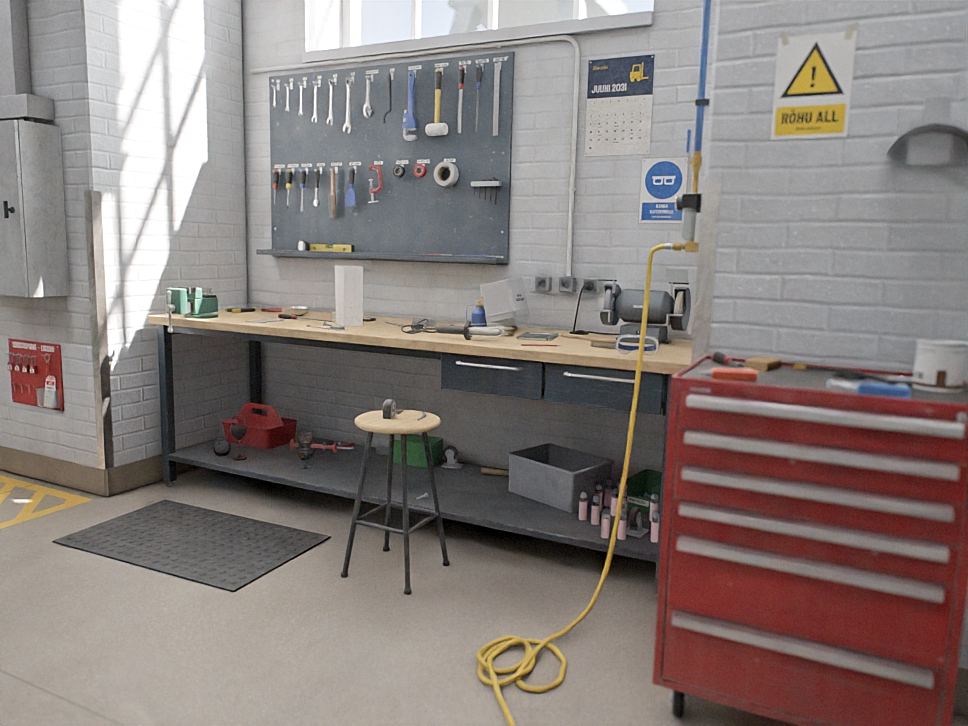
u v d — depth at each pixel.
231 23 4.154
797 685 1.842
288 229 4.235
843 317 2.122
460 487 3.454
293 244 4.231
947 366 1.816
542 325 3.621
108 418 3.676
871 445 1.704
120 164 3.615
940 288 2.008
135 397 3.808
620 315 3.178
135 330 3.773
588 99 3.384
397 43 3.758
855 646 1.771
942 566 1.668
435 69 3.698
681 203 2.335
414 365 3.981
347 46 4.315
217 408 4.311
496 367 2.903
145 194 3.755
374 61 3.871
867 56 2.020
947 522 1.654
